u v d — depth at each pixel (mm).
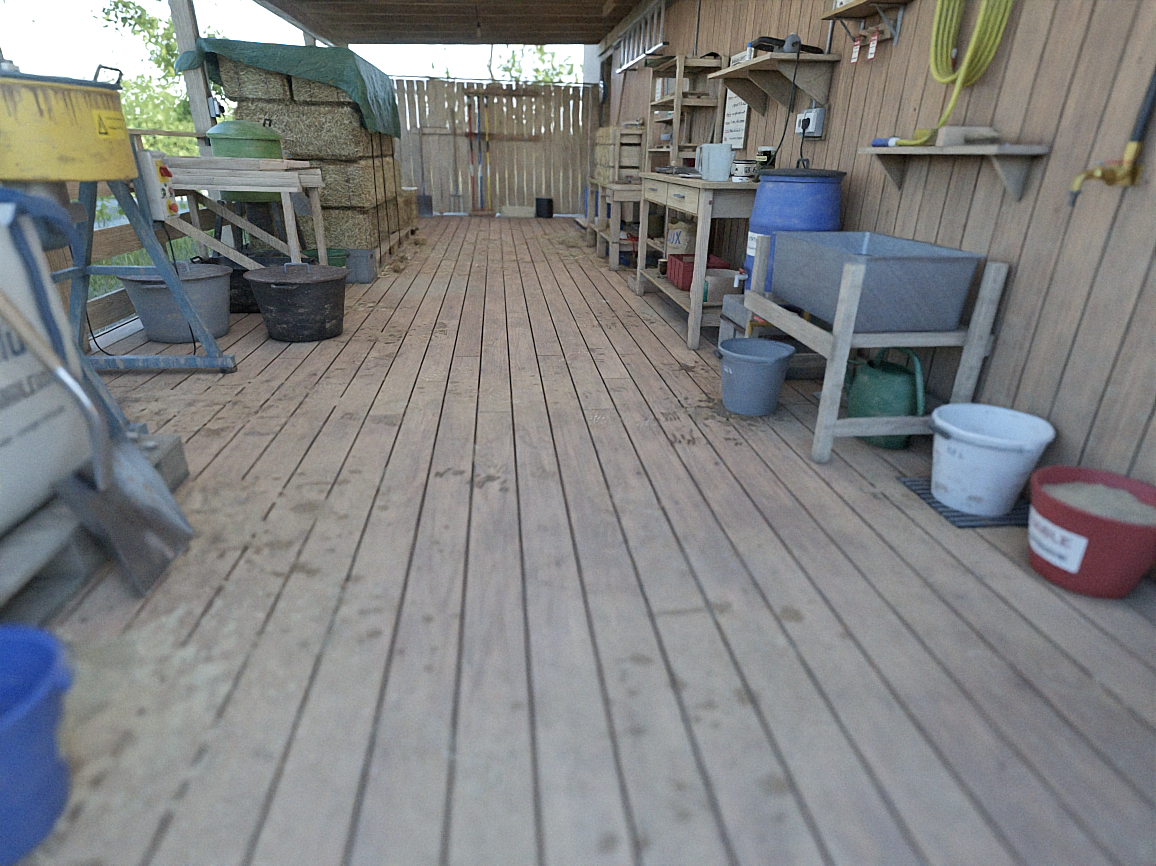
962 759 1190
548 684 1325
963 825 1075
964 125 2330
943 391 2462
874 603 1591
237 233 4951
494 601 1562
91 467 1573
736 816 1075
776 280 2731
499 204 10614
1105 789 1147
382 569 1673
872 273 2116
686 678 1349
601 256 6662
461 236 8048
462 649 1413
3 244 1513
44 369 1607
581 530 1863
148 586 1578
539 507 1978
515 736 1207
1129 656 1451
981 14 2093
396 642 1428
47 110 2098
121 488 1631
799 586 1645
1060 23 1946
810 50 3250
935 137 2224
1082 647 1471
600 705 1278
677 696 1323
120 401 2704
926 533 1904
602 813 1074
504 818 1062
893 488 2144
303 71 4810
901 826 1080
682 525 1900
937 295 2176
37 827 1010
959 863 1019
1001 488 1929
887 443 2423
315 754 1165
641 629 1483
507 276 5589
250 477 2120
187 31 4609
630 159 6020
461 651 1410
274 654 1391
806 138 3447
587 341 3727
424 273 5625
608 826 1054
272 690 1298
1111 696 1342
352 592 1582
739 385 2668
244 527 1841
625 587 1624
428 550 1755
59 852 1011
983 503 1963
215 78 5039
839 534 1876
